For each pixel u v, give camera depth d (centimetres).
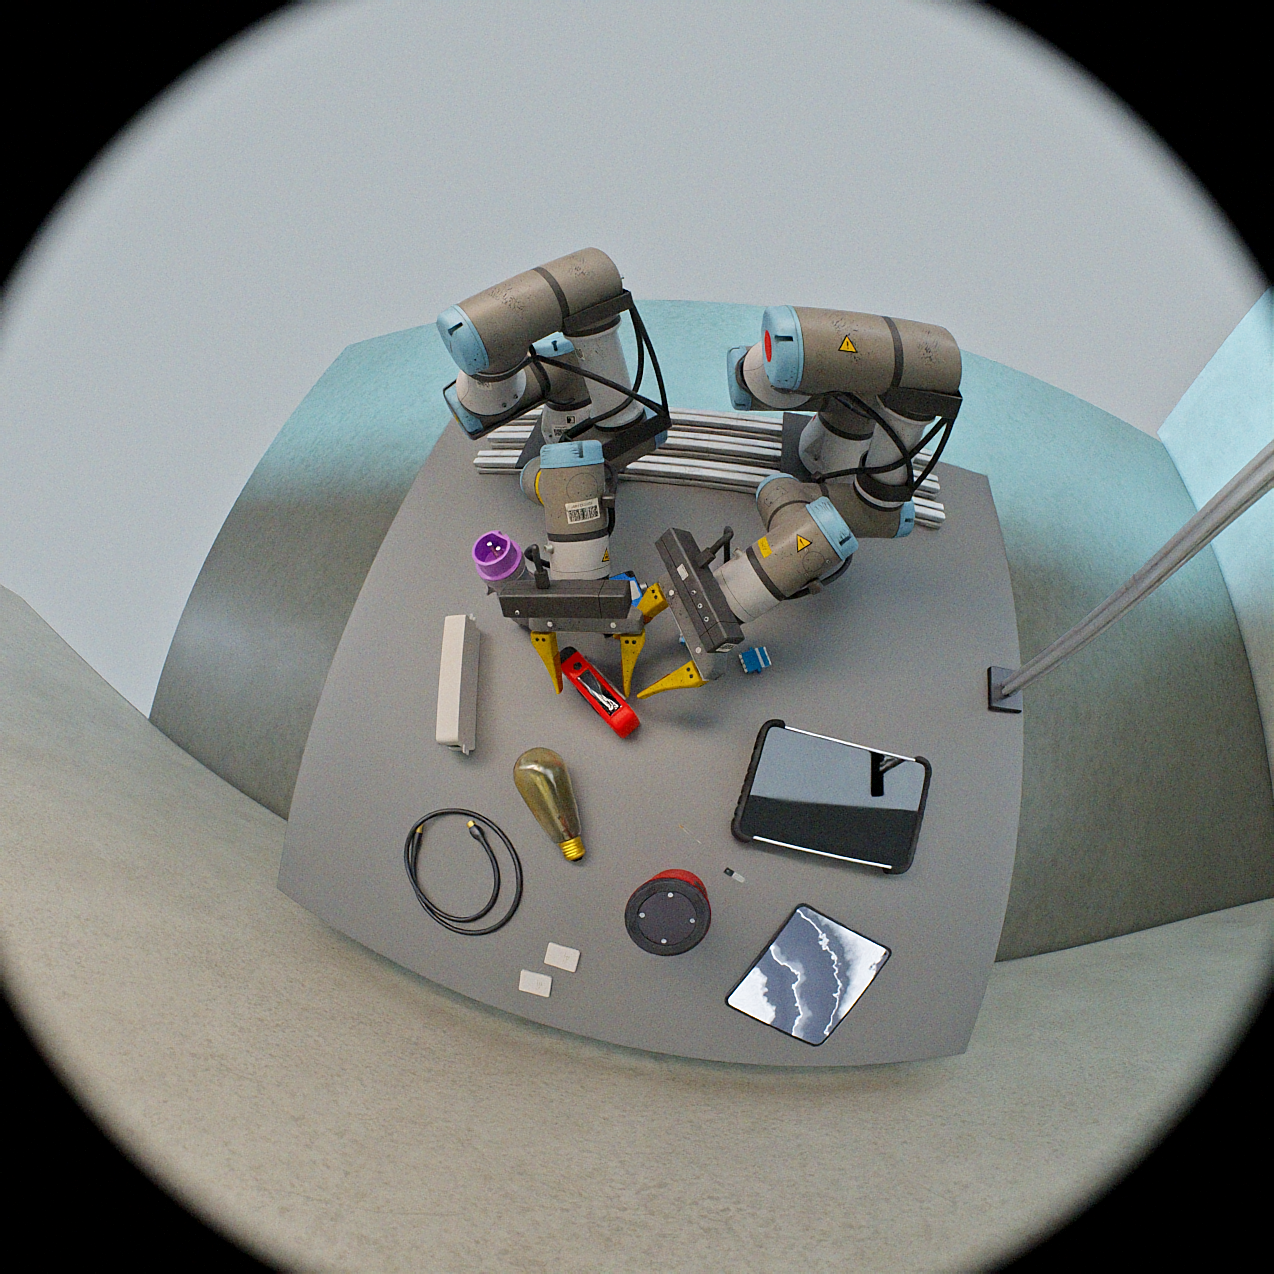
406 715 63.7
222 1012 24.0
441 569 72.8
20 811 23.9
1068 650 38.8
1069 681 126.0
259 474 228.5
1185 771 97.5
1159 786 99.8
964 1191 13.6
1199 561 130.5
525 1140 25.4
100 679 183.8
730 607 47.3
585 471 45.3
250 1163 9.9
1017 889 103.3
